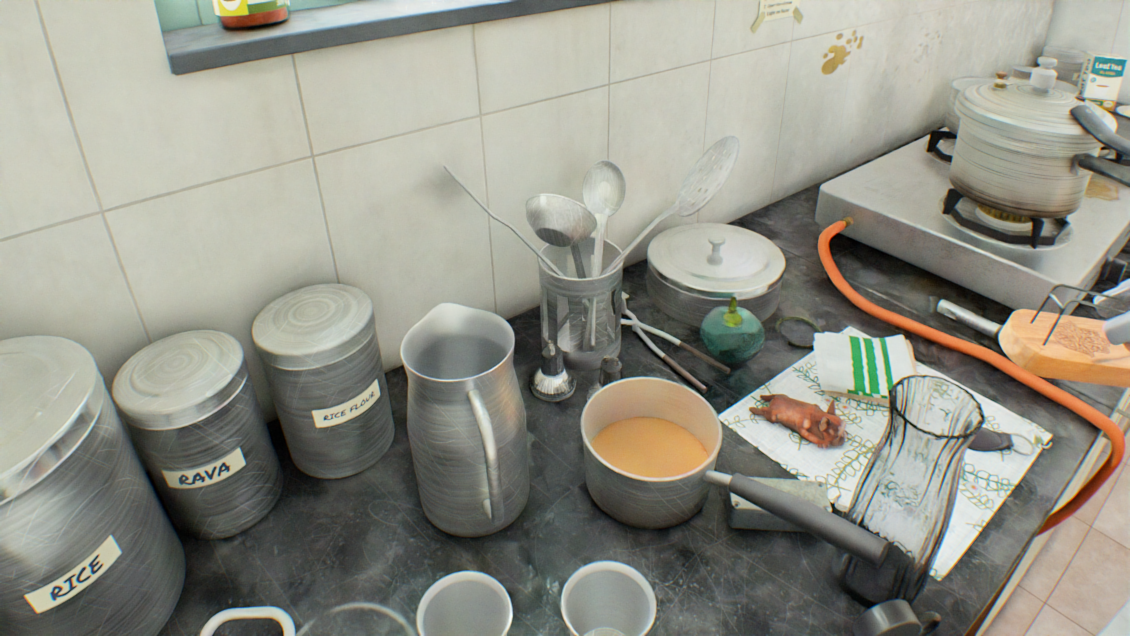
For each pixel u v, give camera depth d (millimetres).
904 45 1290
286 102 622
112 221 564
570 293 749
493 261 848
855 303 890
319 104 642
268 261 668
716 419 617
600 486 599
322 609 529
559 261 839
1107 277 849
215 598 535
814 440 670
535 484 647
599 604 499
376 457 674
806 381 763
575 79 820
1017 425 671
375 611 528
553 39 779
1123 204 954
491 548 583
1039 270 799
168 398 526
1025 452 637
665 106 935
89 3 495
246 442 580
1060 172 796
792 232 1093
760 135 1097
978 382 742
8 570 388
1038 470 616
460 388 517
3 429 404
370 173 701
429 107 714
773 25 1014
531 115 800
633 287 960
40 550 401
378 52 658
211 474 557
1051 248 844
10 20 465
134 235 580
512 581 552
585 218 598
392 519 613
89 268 565
